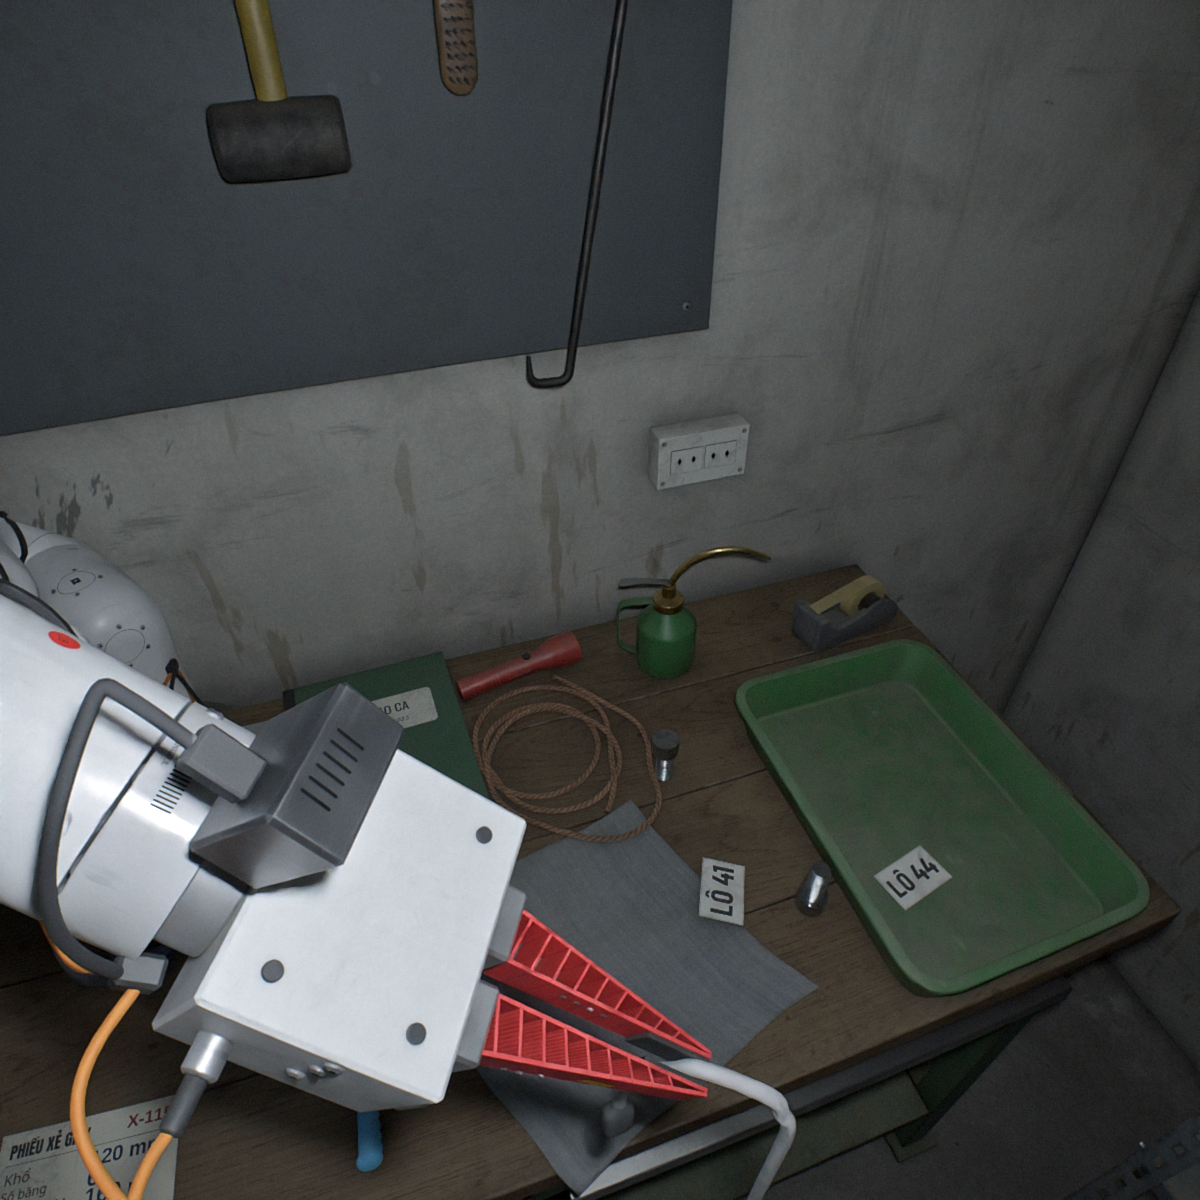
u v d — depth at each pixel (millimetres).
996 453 1198
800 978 727
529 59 661
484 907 259
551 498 981
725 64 713
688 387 946
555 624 1117
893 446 1117
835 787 892
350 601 977
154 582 873
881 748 934
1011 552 1371
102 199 622
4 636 210
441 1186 602
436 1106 647
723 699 1001
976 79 820
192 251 667
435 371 831
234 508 851
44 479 764
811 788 891
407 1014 227
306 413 813
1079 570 1446
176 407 765
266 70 569
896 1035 687
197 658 954
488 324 795
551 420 913
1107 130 909
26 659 210
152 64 579
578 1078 281
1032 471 1253
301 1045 208
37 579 687
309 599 956
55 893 178
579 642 1084
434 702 982
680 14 675
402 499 913
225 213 658
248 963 209
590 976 303
